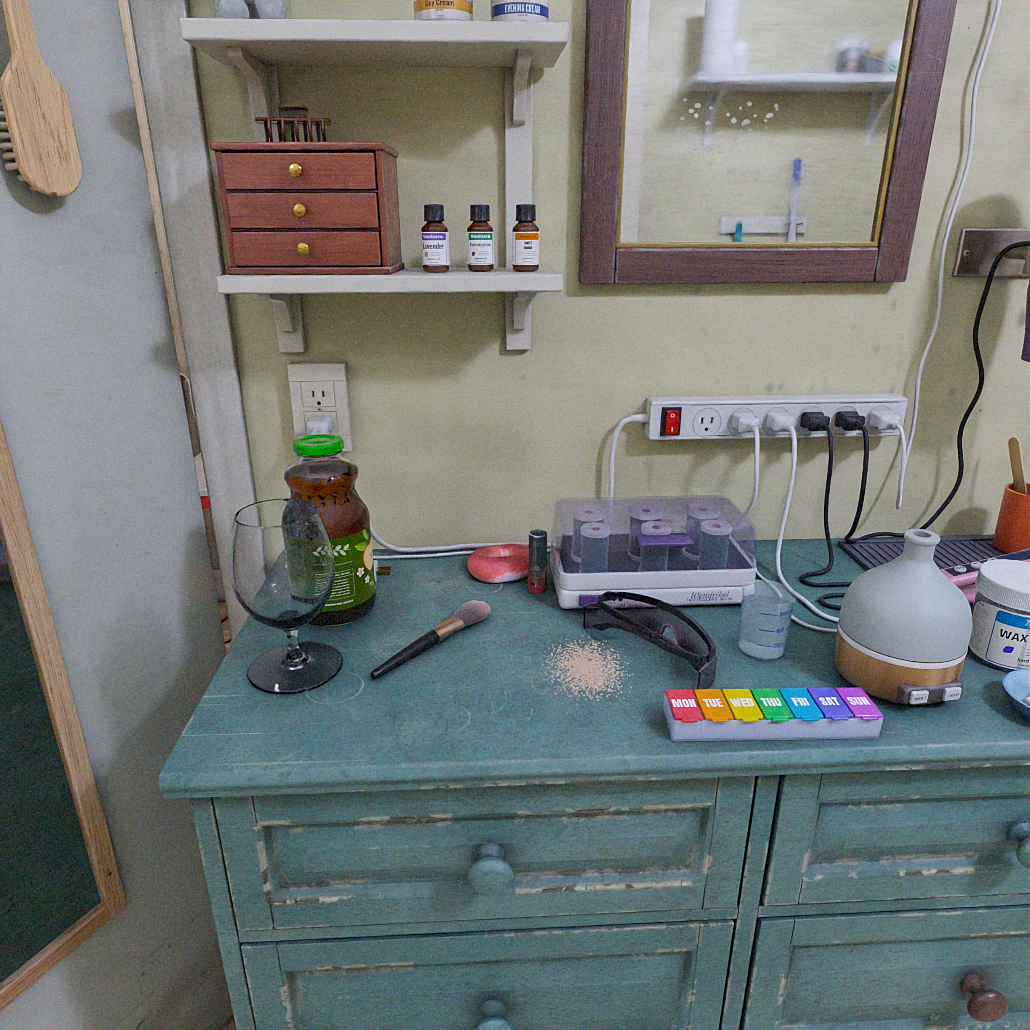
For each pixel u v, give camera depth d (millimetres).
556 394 987
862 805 699
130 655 953
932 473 1058
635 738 658
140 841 1017
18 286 761
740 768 642
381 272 799
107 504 889
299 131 859
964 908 751
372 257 791
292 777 622
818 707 661
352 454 1003
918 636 666
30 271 768
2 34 710
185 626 1022
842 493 1062
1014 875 733
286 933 713
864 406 980
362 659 778
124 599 931
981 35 860
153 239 882
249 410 973
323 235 783
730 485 1048
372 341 950
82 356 831
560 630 831
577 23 834
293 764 628
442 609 877
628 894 714
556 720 682
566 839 687
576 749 645
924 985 786
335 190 774
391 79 844
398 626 840
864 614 695
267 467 1003
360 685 734
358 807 659
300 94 845
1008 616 735
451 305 938
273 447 993
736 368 987
